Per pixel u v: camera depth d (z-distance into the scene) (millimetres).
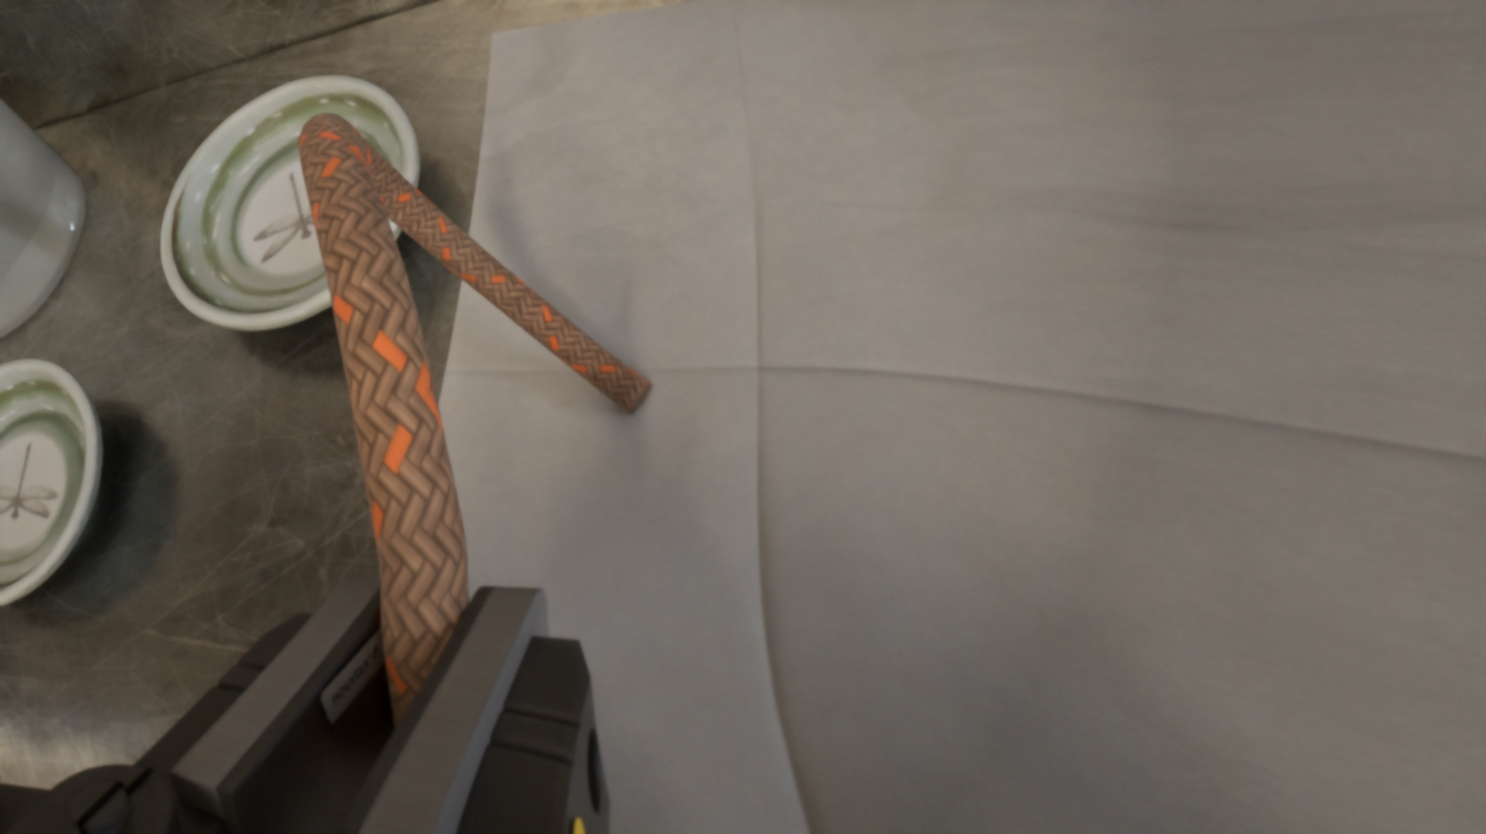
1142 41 158
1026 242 147
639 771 138
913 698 125
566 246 221
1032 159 154
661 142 216
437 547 74
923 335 147
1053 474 130
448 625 72
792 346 162
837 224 169
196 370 283
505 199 243
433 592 72
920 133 167
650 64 232
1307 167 140
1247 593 120
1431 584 118
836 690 129
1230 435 127
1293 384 128
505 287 190
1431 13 147
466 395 216
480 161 257
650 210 208
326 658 72
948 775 121
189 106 370
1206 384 130
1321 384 127
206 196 306
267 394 259
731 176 195
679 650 144
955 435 138
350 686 71
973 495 133
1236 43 152
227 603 223
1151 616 121
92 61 388
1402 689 115
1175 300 136
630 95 231
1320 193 138
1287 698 116
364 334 87
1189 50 154
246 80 355
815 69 192
